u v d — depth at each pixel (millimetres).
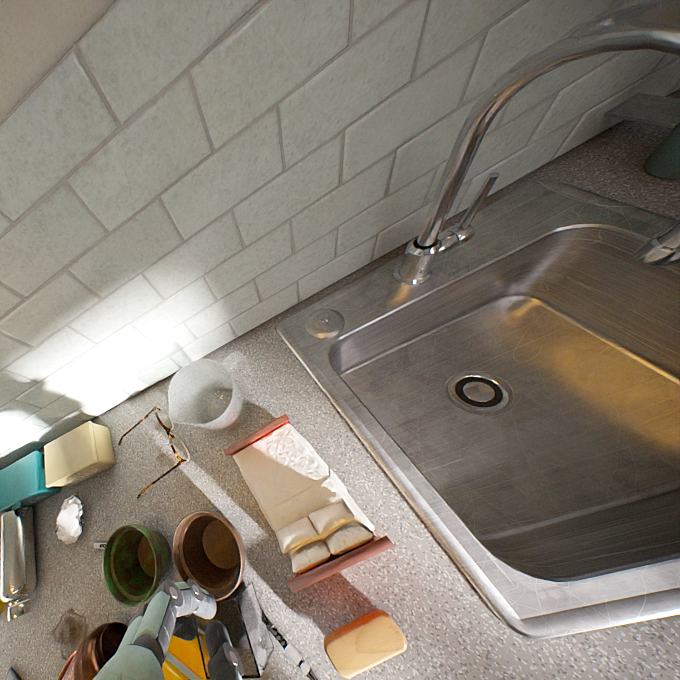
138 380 636
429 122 343
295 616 388
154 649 187
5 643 588
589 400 444
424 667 318
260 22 229
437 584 339
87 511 624
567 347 479
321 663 358
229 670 235
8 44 205
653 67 374
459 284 473
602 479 407
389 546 282
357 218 435
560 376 469
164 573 474
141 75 233
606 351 456
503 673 293
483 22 275
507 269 476
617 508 386
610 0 293
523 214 452
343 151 341
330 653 336
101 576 547
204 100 259
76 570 578
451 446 499
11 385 514
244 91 262
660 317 396
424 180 415
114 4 200
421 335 589
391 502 389
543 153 442
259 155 314
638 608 270
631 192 401
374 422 434
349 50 262
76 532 571
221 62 241
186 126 271
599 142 444
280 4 224
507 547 397
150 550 518
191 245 384
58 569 600
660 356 416
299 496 397
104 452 622
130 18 207
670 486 378
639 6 180
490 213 476
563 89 362
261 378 555
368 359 616
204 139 285
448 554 344
